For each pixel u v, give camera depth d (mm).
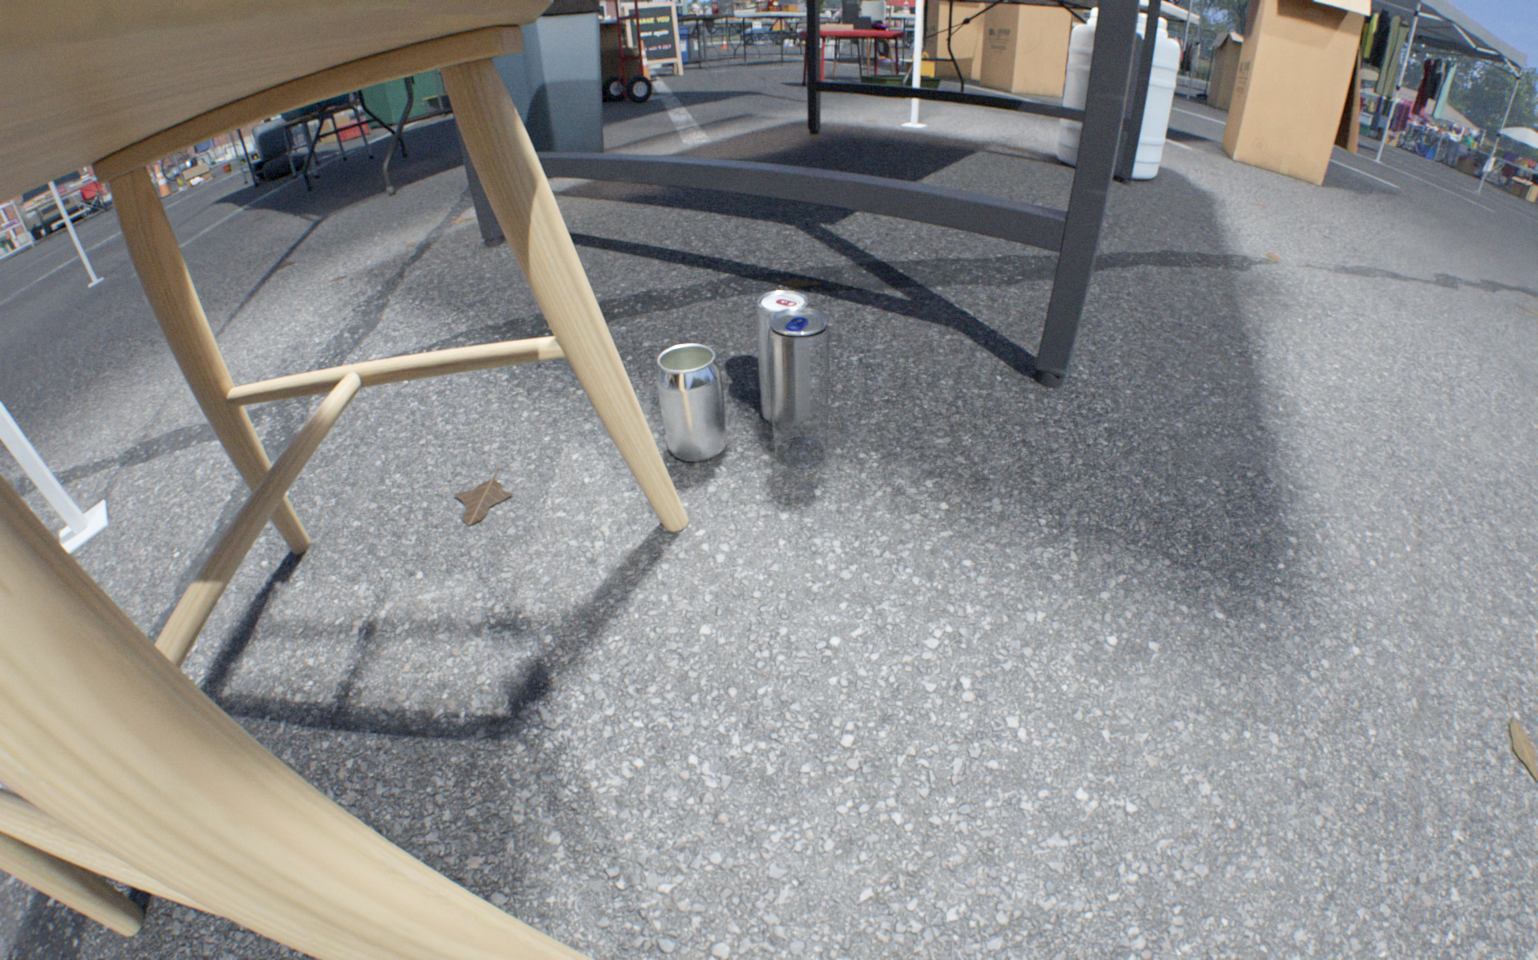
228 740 81
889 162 1804
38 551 53
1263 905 255
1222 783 328
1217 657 410
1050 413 687
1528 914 181
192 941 221
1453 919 202
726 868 318
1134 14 443
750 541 539
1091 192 572
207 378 352
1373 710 343
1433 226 2030
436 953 110
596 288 1017
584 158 950
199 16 59
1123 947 257
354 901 93
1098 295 970
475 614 472
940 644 446
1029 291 974
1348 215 1824
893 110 2962
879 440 652
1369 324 939
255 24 77
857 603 482
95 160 212
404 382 790
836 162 1799
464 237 1356
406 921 105
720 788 361
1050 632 448
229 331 1033
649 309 935
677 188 1575
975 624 459
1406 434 636
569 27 1602
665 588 498
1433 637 381
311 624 451
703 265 1080
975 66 5432
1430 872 232
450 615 470
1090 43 1588
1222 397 712
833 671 432
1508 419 662
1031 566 504
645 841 330
